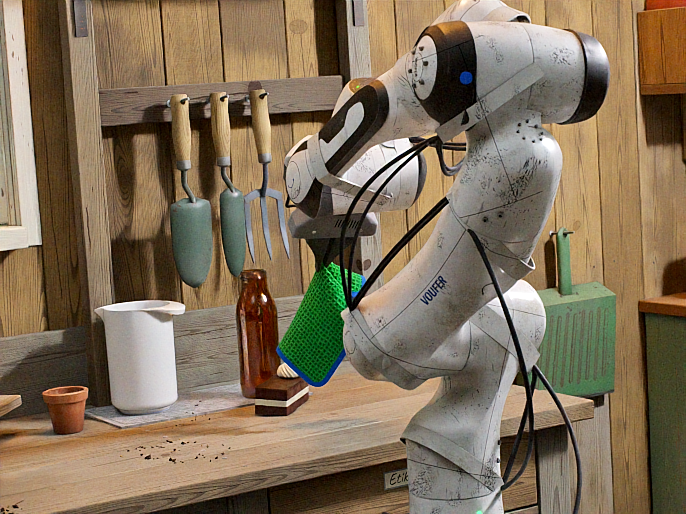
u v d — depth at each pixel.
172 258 2.656
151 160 2.624
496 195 1.638
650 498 3.280
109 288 2.535
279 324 2.750
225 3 2.680
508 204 1.640
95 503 1.936
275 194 2.672
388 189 2.001
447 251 1.709
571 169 3.111
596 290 3.108
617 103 3.165
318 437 2.224
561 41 1.659
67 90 2.498
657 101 3.222
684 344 3.136
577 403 2.344
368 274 2.800
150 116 2.573
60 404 2.337
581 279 3.142
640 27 3.171
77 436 2.331
